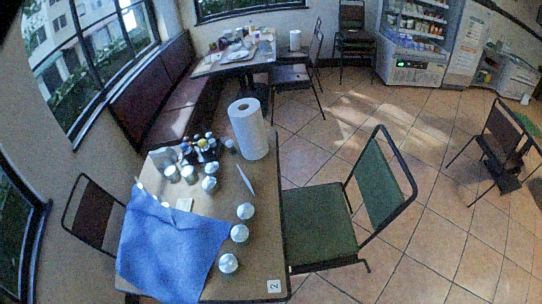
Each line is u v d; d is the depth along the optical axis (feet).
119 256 1.792
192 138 5.358
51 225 1.439
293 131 6.767
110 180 3.380
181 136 4.667
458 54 7.245
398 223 4.836
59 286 1.216
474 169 5.871
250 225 2.315
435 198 5.237
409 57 7.410
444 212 4.968
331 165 5.914
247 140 2.598
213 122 7.176
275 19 7.513
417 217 4.916
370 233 4.709
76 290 1.617
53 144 1.615
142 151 4.599
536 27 6.525
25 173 0.888
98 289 2.236
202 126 6.128
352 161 6.007
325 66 9.730
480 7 5.171
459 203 5.115
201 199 2.505
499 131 3.769
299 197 3.500
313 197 3.506
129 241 1.866
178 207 2.379
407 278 4.016
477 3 5.053
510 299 3.246
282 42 8.462
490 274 3.793
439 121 7.322
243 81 6.288
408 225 4.794
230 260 1.937
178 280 1.806
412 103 7.969
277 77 6.013
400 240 4.571
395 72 8.037
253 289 1.882
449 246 4.391
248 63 4.966
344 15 7.332
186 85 6.341
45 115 1.309
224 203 2.480
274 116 7.263
